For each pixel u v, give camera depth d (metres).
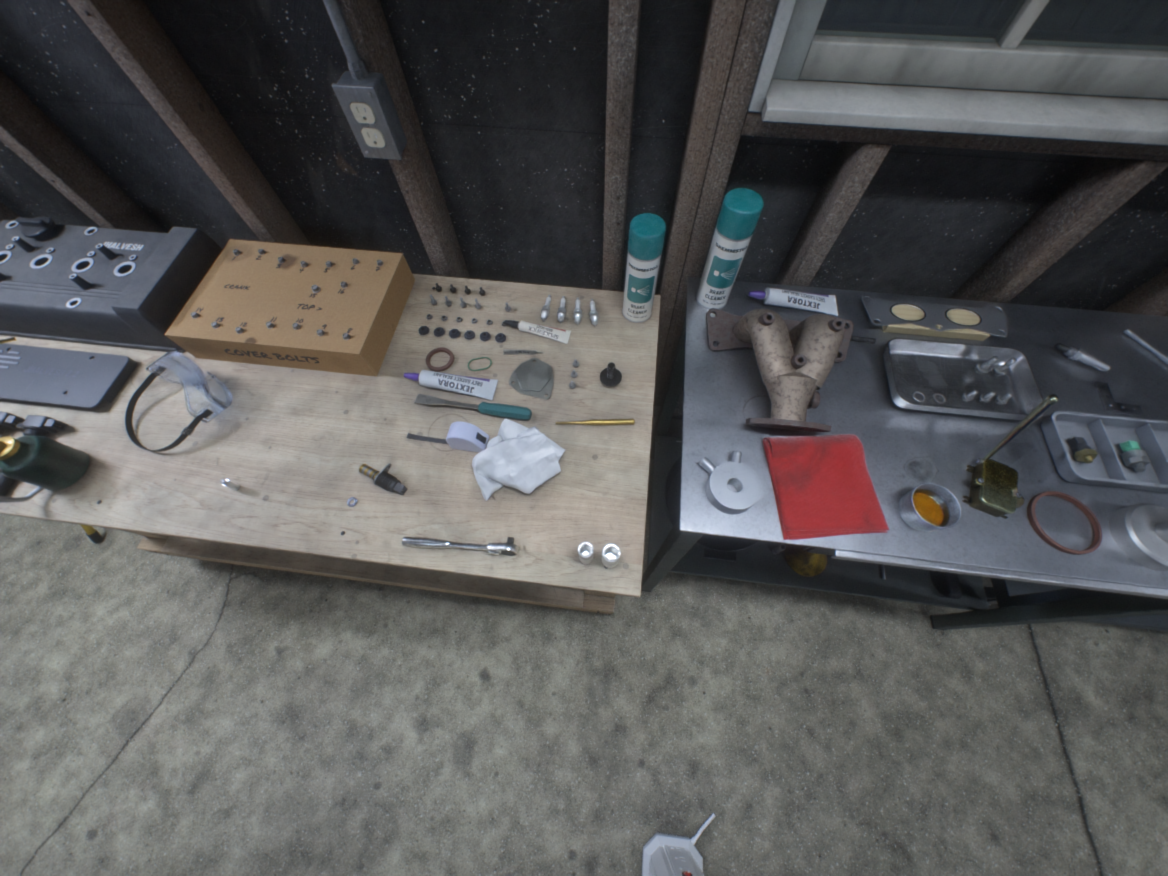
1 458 0.738
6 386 0.899
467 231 1.057
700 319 0.904
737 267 0.823
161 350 0.952
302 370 0.932
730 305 0.920
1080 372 0.837
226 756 1.294
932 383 0.816
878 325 0.867
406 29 0.718
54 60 0.828
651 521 1.387
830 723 1.313
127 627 1.452
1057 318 0.895
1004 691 1.344
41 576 1.528
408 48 0.741
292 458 0.842
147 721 1.335
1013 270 0.886
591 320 0.969
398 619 1.454
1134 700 1.330
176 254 0.917
